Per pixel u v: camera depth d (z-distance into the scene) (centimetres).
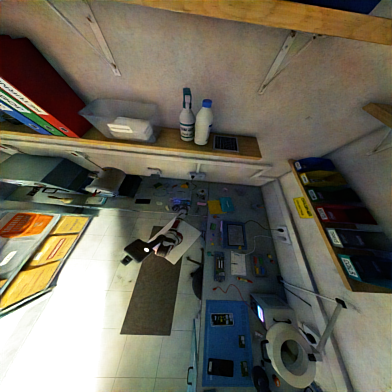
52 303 115.4
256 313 67.1
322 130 50.9
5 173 71.4
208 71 34.0
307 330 59.4
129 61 33.1
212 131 56.0
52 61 34.3
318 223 50.1
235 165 82.1
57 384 92.2
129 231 157.1
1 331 87.0
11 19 27.3
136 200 104.9
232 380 57.7
